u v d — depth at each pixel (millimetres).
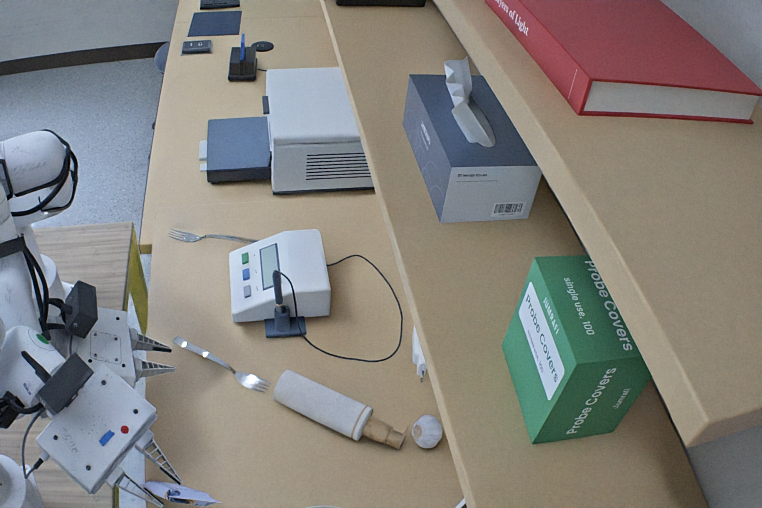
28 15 3090
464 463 566
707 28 520
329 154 1505
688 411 250
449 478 937
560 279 561
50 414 680
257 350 1067
